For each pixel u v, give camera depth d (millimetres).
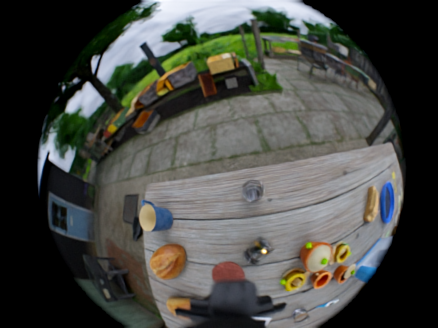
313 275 136
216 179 337
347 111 976
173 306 131
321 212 212
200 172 1289
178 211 330
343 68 753
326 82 1357
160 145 1727
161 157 1598
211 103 1784
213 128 1515
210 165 1288
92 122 5645
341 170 225
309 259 131
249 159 1184
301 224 221
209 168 1276
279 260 201
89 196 1875
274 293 154
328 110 1112
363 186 167
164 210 309
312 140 1043
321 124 1073
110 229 1414
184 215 320
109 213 1588
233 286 70
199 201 325
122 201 1548
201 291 203
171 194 362
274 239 229
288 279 147
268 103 1441
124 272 847
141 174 1609
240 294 62
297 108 1274
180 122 1811
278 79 1676
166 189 376
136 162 1800
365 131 732
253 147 1225
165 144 1691
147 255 290
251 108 1479
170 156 1542
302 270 157
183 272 243
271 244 226
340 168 229
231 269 214
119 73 12577
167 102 2429
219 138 1406
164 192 373
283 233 228
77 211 1213
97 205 1925
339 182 217
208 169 1275
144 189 1461
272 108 1382
